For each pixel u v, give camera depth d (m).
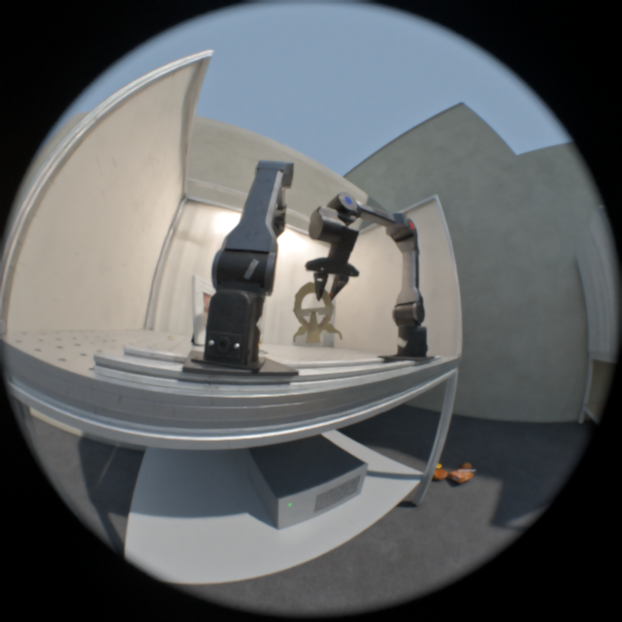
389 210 3.065
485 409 1.290
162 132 0.304
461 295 1.878
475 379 1.523
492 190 1.366
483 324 1.574
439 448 0.554
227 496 0.443
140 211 0.440
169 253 0.897
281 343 1.253
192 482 0.456
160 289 0.858
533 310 1.009
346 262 0.403
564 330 0.609
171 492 0.344
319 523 0.359
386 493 0.500
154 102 0.157
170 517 0.218
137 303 0.631
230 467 0.651
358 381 0.269
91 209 0.180
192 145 1.029
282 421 0.192
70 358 0.083
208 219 1.048
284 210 0.578
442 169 2.034
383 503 0.438
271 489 0.397
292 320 1.327
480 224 1.620
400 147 2.781
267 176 0.265
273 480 0.447
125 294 0.487
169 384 0.136
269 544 0.239
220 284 0.217
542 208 0.752
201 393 0.145
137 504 0.188
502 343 1.319
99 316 0.312
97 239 0.245
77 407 0.064
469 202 1.724
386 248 1.147
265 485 0.435
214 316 0.179
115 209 0.283
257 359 0.223
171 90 0.173
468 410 1.476
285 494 0.381
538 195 0.750
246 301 0.187
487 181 1.399
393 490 0.511
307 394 0.203
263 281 0.224
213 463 0.645
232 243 0.230
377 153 3.391
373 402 0.281
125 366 0.112
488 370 1.406
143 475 0.351
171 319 0.882
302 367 0.319
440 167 2.060
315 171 1.816
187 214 0.964
